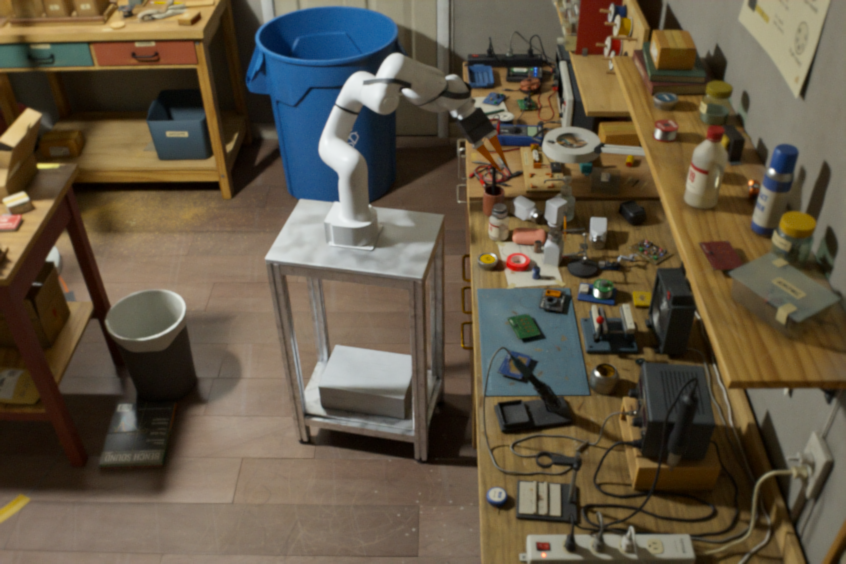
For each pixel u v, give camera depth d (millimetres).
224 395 3110
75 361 3255
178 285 3607
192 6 3715
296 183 4013
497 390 2018
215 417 3027
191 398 3100
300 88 3603
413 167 4319
